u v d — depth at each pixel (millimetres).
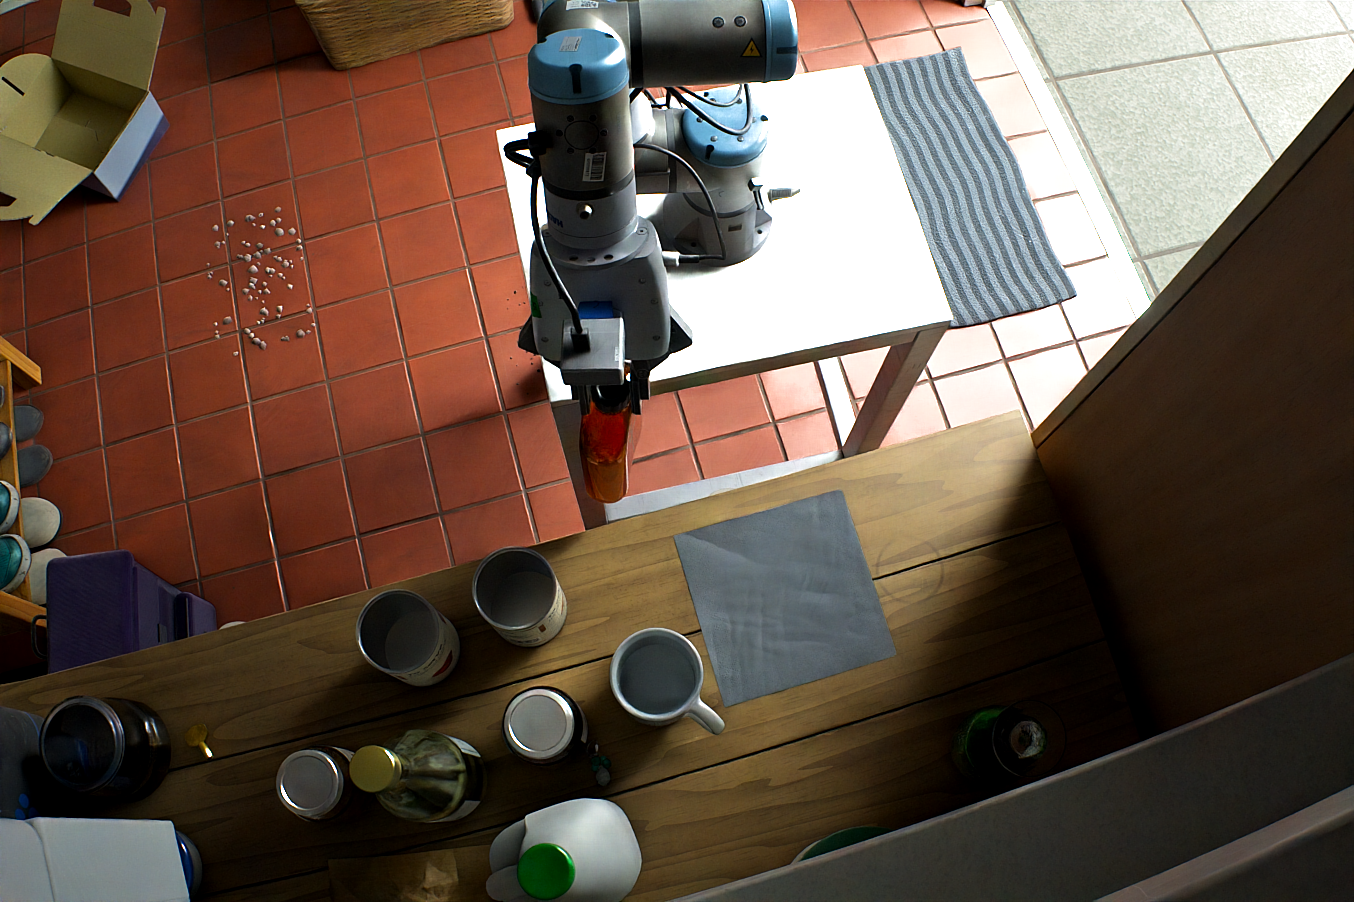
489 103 2272
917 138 2257
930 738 1058
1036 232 2190
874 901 416
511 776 1041
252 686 1060
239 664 1067
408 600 1031
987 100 2300
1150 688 1077
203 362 2085
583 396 894
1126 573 1075
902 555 1114
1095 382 1043
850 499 1131
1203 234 2214
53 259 2153
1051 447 1181
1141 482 999
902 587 1104
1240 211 741
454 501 2010
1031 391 2095
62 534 1973
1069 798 429
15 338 2096
